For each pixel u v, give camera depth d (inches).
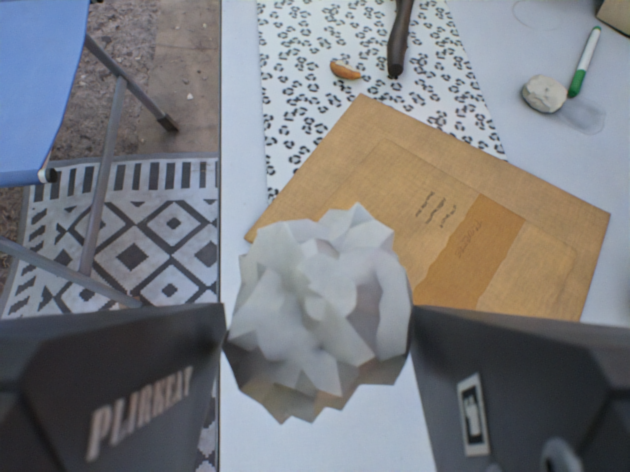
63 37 34.22
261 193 16.73
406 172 17.20
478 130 19.05
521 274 15.38
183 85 56.53
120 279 42.48
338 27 21.73
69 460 1.99
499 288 15.07
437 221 16.19
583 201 17.48
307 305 4.46
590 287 15.83
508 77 21.04
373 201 16.41
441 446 3.85
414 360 4.95
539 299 15.00
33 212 45.77
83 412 2.10
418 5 23.13
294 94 19.25
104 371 2.31
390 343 4.46
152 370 2.99
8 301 41.07
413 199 16.59
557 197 17.43
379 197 16.52
